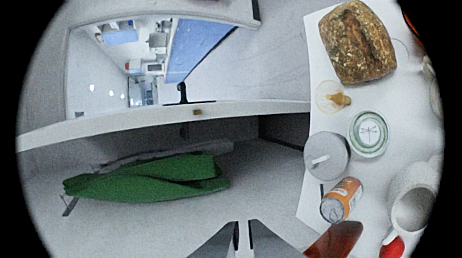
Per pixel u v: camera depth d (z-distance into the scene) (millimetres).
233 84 2154
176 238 374
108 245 279
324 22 182
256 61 1573
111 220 391
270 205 528
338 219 185
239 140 1519
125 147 1025
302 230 378
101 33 1305
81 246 222
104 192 402
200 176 555
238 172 829
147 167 497
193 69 4250
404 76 113
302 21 893
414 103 106
